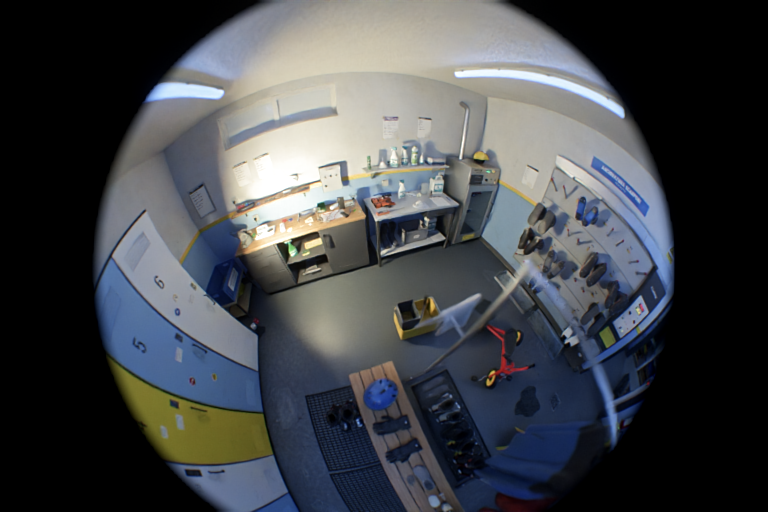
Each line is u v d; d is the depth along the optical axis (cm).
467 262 268.3
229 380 95.2
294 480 69.6
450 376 154.3
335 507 51.3
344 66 88.3
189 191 111.9
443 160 207.3
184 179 98.4
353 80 115.9
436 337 188.6
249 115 105.7
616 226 60.3
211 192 133.7
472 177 197.5
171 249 95.9
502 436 98.1
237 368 114.5
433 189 238.3
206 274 161.4
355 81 117.5
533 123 116.7
